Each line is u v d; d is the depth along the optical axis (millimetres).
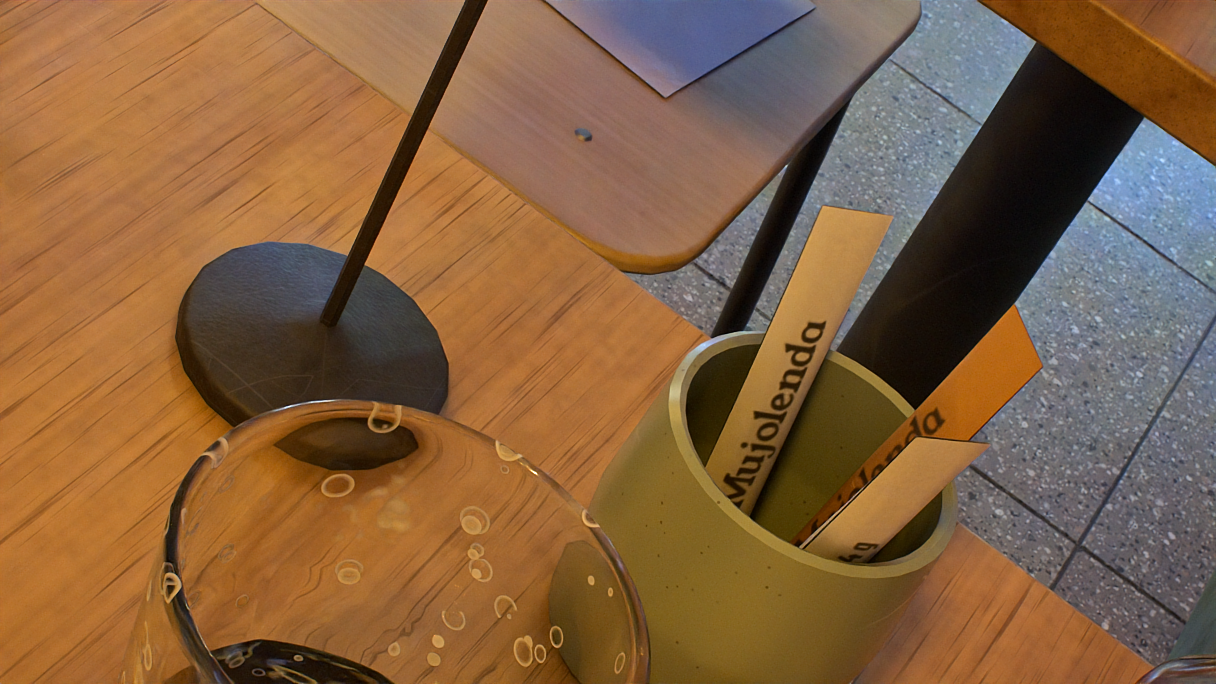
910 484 452
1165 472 1914
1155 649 1765
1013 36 2278
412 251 576
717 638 476
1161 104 799
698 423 517
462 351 559
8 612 460
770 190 1960
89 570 475
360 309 541
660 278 1829
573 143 1124
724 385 509
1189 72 789
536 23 1177
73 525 481
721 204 1137
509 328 571
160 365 519
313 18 1111
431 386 538
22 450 489
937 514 490
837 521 463
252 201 566
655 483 476
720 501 464
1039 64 1124
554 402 560
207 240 551
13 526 475
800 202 1499
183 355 522
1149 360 2009
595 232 1086
